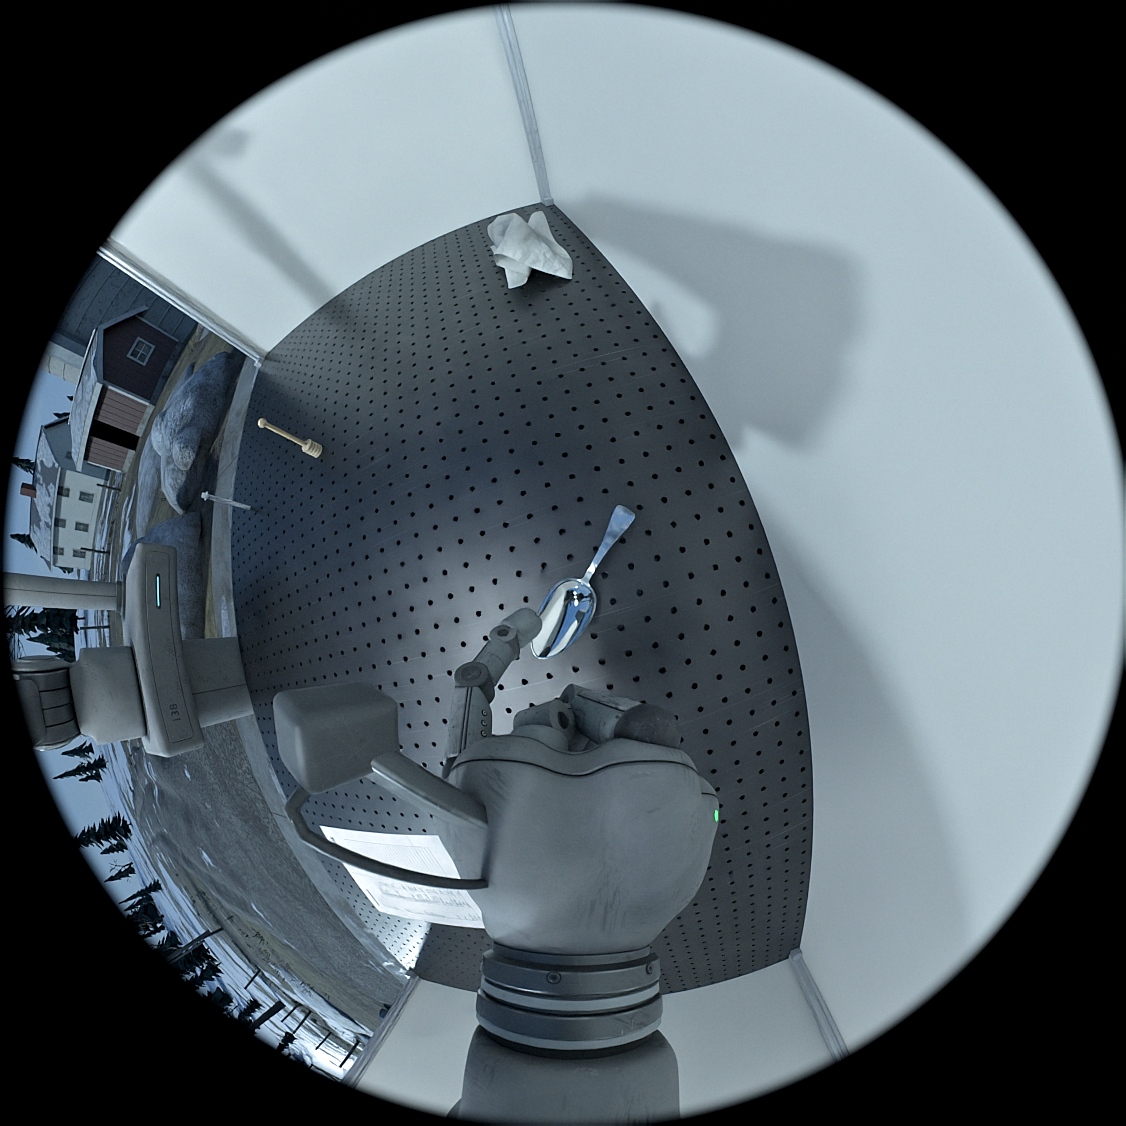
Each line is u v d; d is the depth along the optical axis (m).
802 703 0.234
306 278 0.324
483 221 0.370
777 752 0.232
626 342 0.294
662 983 0.189
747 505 0.261
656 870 0.056
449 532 0.296
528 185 0.314
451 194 0.292
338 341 0.371
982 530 0.053
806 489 0.178
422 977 0.230
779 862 0.209
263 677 0.323
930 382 0.057
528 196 0.341
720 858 0.223
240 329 0.321
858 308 0.073
